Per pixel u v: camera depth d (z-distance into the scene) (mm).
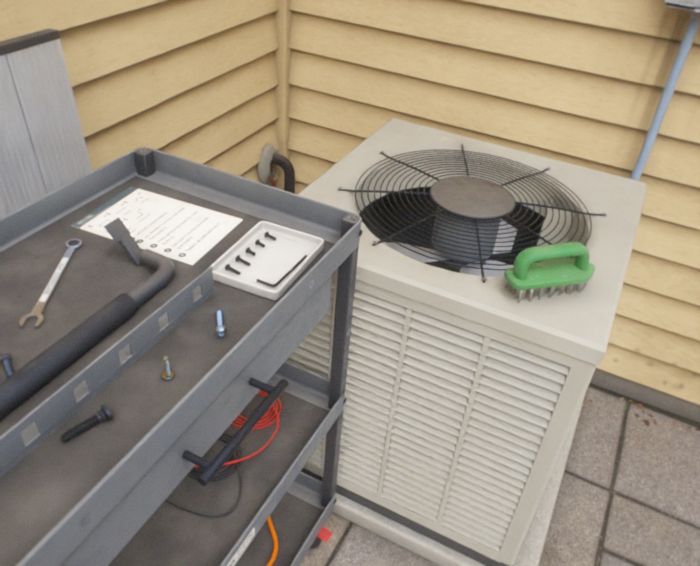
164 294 844
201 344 772
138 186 1068
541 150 1614
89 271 873
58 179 1086
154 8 1320
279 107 1871
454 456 1228
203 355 757
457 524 1333
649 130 1421
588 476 1628
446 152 1479
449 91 1644
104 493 569
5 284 838
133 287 851
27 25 1059
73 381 656
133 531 653
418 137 1521
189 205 1029
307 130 1906
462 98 1636
